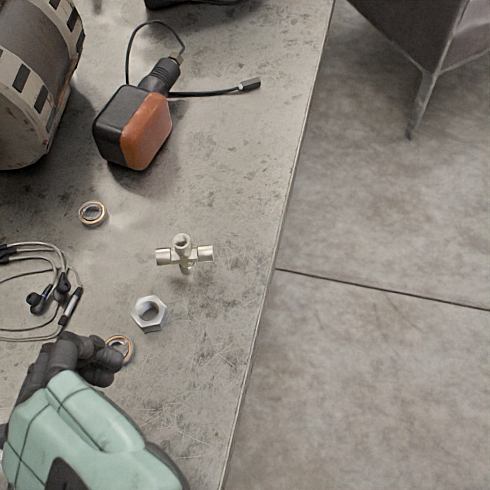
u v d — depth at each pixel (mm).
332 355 1448
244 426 1358
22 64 496
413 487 1276
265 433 1348
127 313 504
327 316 1507
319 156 1807
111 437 251
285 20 720
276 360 1445
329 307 1521
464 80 1977
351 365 1433
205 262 531
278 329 1490
